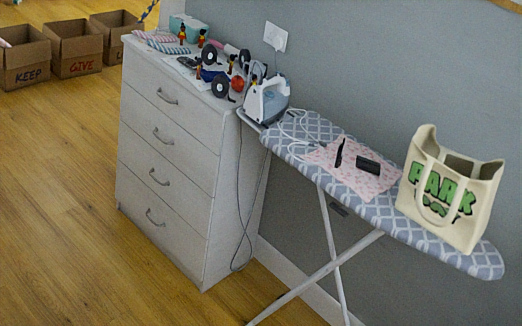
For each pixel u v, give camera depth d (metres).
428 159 1.904
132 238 3.091
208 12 3.070
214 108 2.488
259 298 2.949
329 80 2.629
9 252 2.805
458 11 2.166
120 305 2.699
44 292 2.656
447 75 2.246
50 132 3.723
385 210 2.050
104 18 4.825
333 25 2.554
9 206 3.069
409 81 2.360
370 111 2.515
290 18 2.708
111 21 4.900
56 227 3.023
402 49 2.352
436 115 2.311
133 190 3.067
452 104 2.256
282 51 2.770
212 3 3.036
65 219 3.089
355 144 2.399
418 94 2.345
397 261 2.580
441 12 2.211
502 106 2.127
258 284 3.031
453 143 2.286
